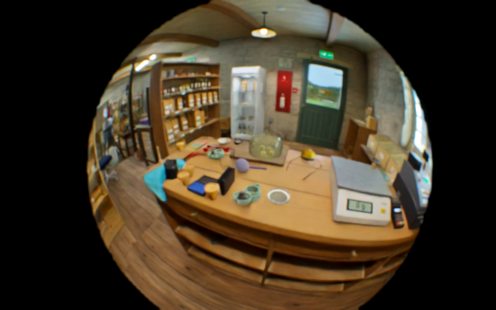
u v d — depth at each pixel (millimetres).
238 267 1008
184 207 641
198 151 885
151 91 1537
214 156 738
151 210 1517
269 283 889
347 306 557
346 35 1394
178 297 683
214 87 2646
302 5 752
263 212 497
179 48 2703
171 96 2025
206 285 886
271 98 3345
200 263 1074
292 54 2647
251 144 944
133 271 672
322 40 2184
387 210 391
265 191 593
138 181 1984
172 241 1217
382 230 379
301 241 492
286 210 507
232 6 891
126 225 1178
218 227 616
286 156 867
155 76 1397
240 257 803
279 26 1894
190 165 638
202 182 616
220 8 817
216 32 2149
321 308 659
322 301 731
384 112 1727
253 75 2625
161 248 1104
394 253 396
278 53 2727
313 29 1712
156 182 584
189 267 1011
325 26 1376
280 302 790
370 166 607
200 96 2460
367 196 442
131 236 1078
